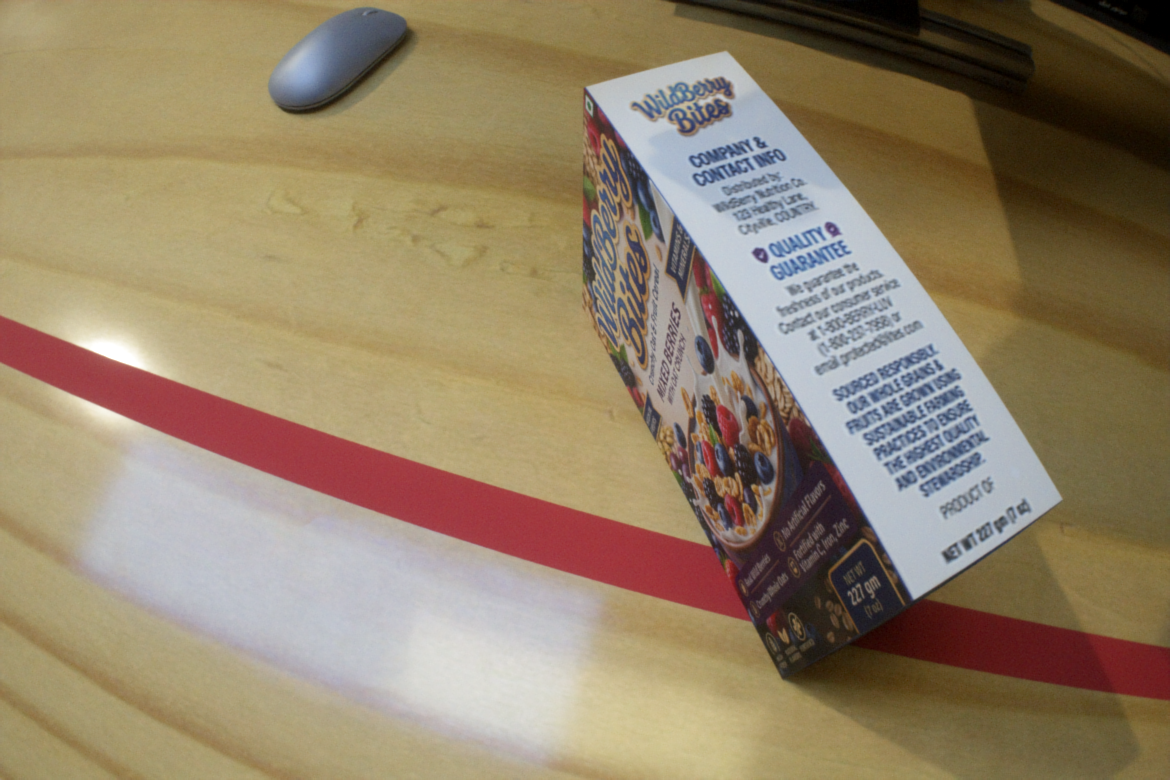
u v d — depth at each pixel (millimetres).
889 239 415
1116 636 303
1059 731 284
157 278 407
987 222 424
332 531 338
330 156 448
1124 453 350
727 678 306
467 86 475
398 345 384
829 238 238
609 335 365
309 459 354
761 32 505
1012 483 197
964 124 465
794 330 221
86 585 321
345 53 463
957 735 288
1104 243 419
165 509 341
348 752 291
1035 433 357
